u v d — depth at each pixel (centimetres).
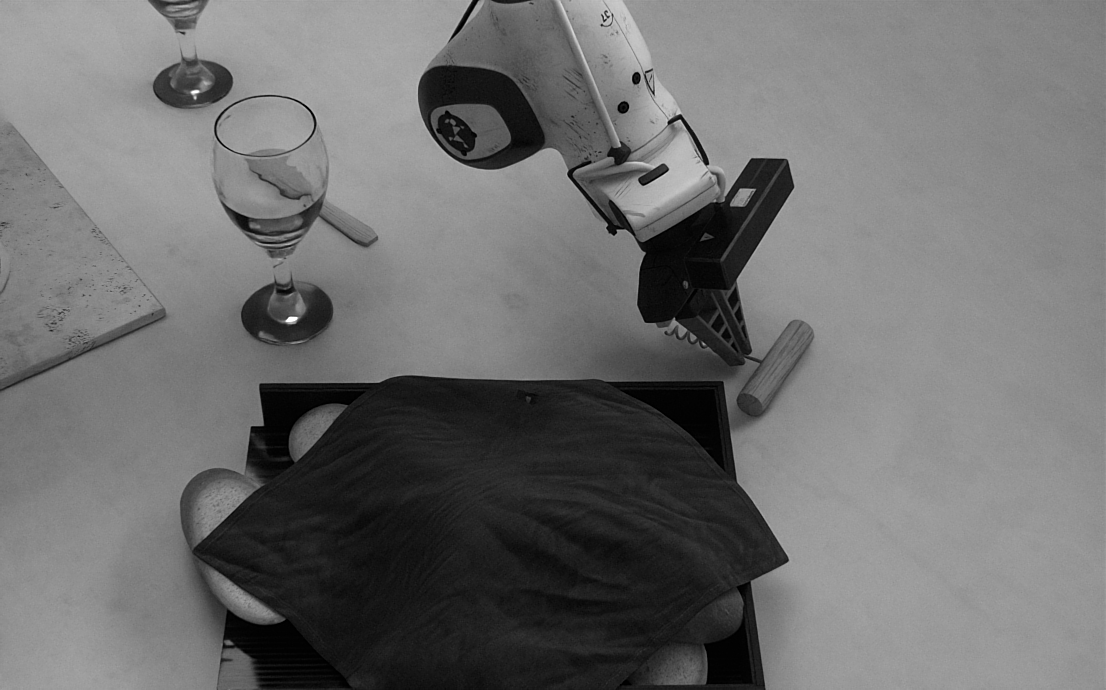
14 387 126.0
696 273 116.7
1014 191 144.6
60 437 122.6
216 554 110.0
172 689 107.9
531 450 111.8
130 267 134.2
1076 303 135.0
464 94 118.0
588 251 138.0
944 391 127.8
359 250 137.5
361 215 140.5
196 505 113.1
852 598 114.1
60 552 115.3
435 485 109.2
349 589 108.6
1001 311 134.1
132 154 145.5
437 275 135.6
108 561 114.9
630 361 129.3
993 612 113.5
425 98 121.0
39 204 139.2
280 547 110.0
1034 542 117.8
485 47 116.7
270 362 128.4
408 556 107.2
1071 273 137.5
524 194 142.9
